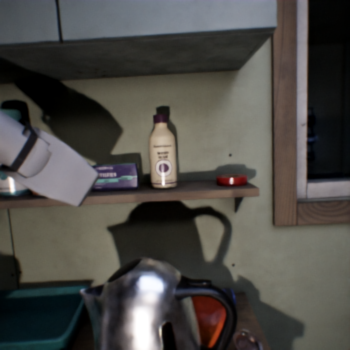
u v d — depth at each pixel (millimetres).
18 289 767
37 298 764
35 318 729
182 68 678
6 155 395
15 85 743
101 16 457
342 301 805
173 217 781
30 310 762
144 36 464
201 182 727
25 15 458
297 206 760
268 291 804
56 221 788
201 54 574
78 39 463
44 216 787
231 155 757
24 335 665
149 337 379
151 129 752
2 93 746
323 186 795
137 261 445
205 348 442
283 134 735
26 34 462
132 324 382
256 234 784
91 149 761
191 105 742
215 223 782
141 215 782
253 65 727
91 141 758
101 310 416
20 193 669
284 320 815
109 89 741
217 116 745
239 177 645
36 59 548
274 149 741
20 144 399
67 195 422
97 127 753
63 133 757
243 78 732
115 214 783
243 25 455
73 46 487
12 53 506
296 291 803
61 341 567
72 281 810
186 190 625
